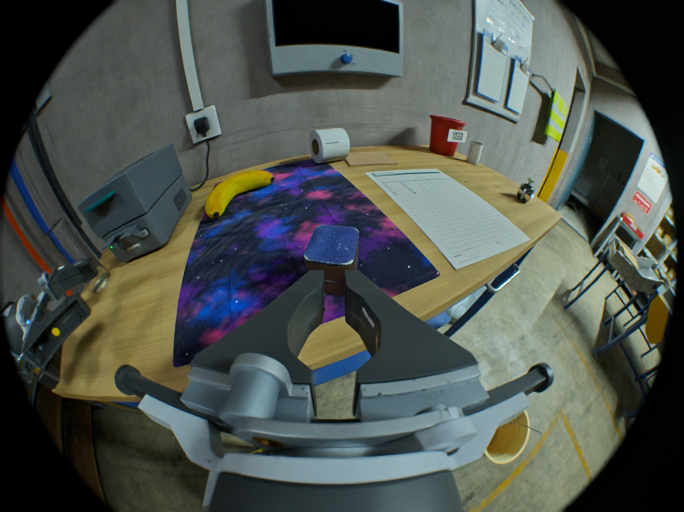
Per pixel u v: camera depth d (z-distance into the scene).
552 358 0.705
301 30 0.248
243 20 0.202
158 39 0.137
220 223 0.283
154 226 0.217
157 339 0.141
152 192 0.212
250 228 0.265
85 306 0.078
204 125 0.337
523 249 0.217
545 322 0.904
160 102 0.257
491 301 1.116
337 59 0.328
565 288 1.062
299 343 0.085
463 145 0.700
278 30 0.233
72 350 0.094
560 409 0.447
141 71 0.171
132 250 0.215
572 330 0.778
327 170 0.412
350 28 0.268
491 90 0.483
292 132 0.471
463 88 0.491
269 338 0.063
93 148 0.206
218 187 0.298
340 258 0.151
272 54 0.275
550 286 1.114
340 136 0.400
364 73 0.384
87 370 0.087
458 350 0.054
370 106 0.484
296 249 0.228
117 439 0.359
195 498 0.306
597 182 1.820
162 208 0.239
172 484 0.319
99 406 0.445
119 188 0.151
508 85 0.481
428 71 0.426
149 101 0.238
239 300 0.179
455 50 0.367
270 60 0.287
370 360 0.055
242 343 0.059
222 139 0.407
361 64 0.351
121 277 0.204
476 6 0.198
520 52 0.333
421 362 0.052
